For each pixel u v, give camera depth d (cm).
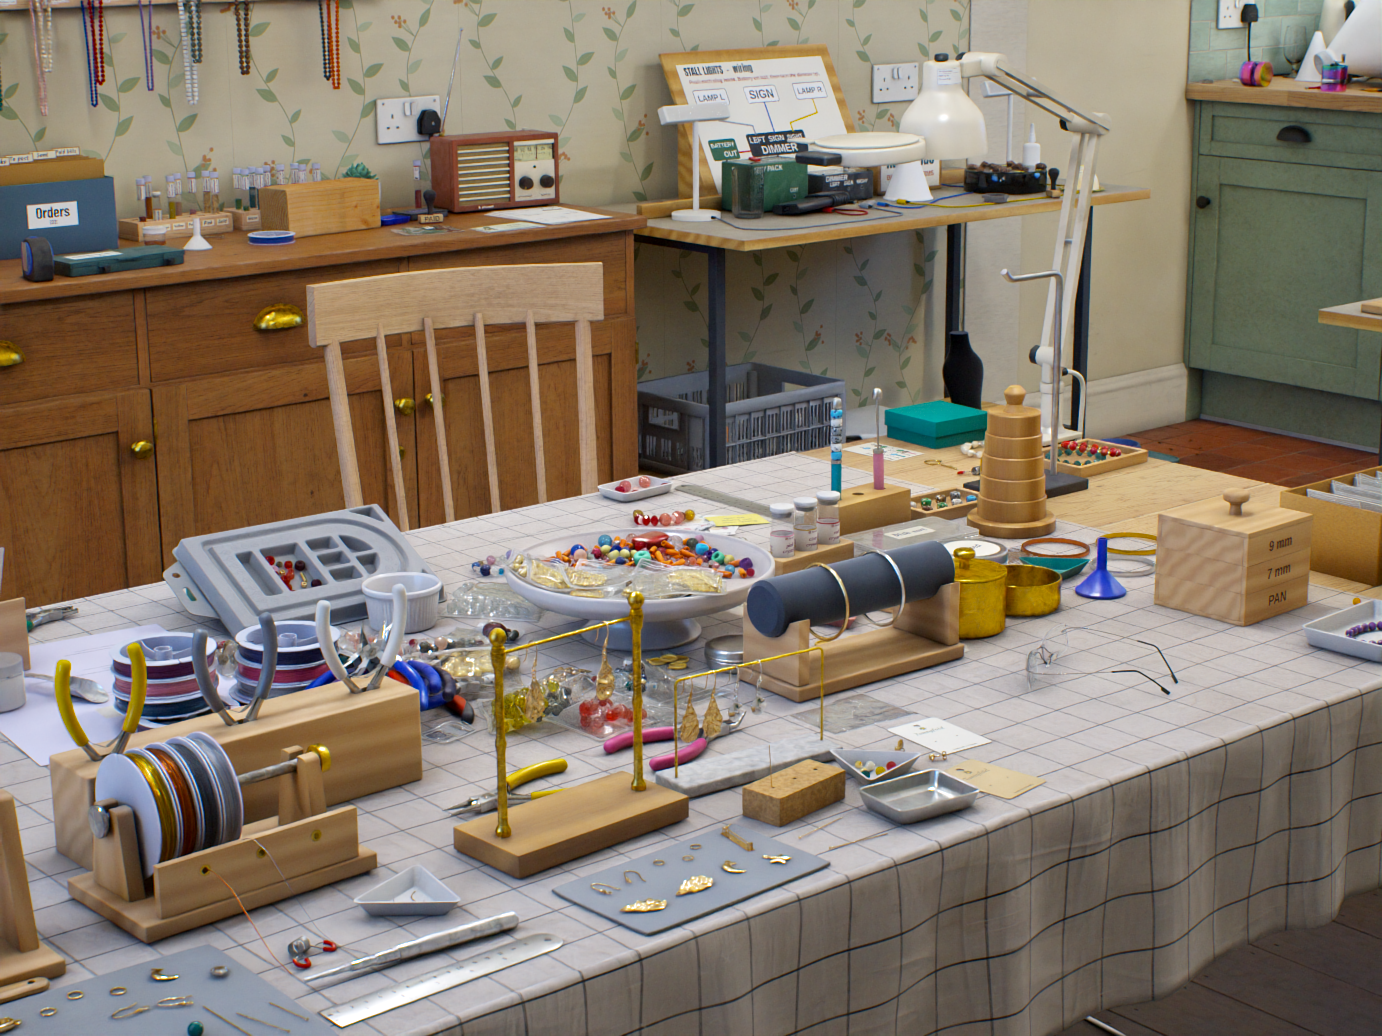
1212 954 187.7
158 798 150.5
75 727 158.9
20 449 379.6
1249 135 610.8
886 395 567.4
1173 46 611.6
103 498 390.8
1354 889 200.1
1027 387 600.1
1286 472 584.7
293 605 212.5
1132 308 621.2
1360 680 197.1
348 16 452.0
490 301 317.6
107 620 216.0
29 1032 136.7
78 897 154.4
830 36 533.4
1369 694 195.3
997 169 514.8
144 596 223.3
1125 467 271.7
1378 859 201.1
